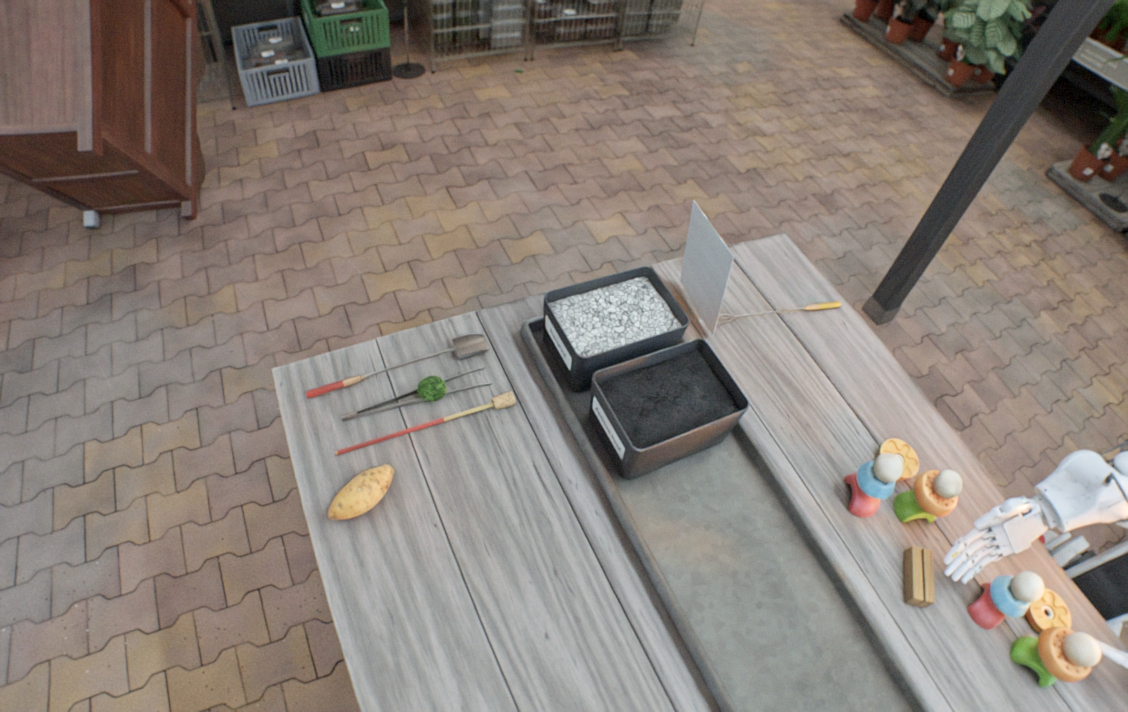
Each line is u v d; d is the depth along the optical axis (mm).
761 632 846
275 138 2906
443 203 2722
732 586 885
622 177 2991
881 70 4349
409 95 3252
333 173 2776
